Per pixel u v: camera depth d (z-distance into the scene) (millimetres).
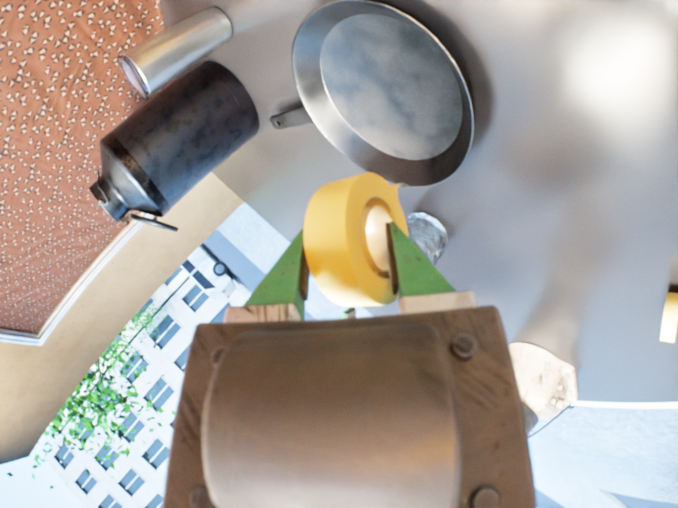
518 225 371
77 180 636
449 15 230
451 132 334
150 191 489
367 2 238
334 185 129
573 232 311
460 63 265
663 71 126
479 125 307
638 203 221
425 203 472
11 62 276
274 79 473
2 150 373
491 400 60
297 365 52
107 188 479
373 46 307
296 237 135
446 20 236
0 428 850
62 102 449
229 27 418
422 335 56
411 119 359
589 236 296
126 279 1374
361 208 124
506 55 226
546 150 269
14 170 431
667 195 188
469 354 66
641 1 100
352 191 120
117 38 455
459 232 467
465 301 97
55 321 830
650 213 215
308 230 123
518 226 372
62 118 476
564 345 464
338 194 121
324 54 360
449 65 269
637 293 283
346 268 116
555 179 285
